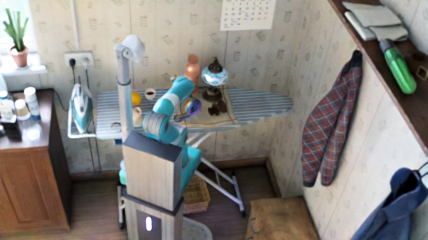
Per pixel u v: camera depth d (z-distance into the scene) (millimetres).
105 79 2751
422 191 1467
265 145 3402
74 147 3099
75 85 2562
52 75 2665
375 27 1613
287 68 2924
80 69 2670
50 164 2521
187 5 2498
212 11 2550
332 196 2402
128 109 1940
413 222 1676
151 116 1830
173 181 1936
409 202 1499
